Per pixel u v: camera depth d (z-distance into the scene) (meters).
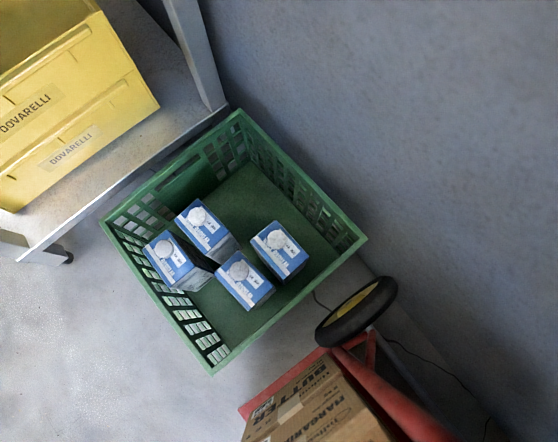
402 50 0.255
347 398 0.406
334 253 0.754
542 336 0.328
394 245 0.540
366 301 0.552
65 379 0.717
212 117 0.694
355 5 0.264
